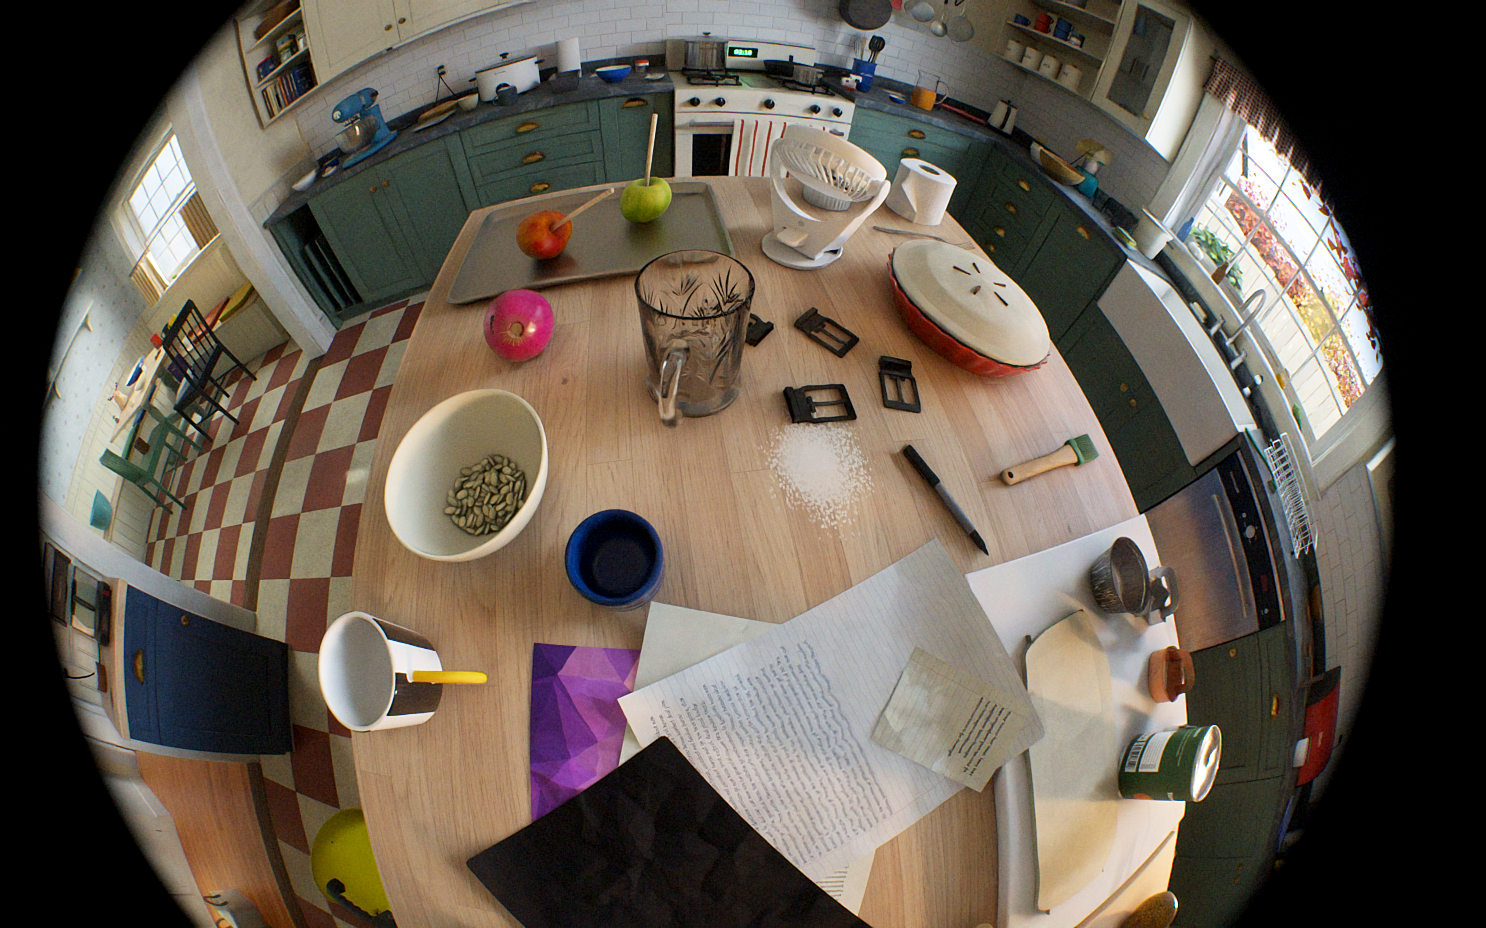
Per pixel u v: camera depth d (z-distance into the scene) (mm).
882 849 231
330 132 954
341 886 388
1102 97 658
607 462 363
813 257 499
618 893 209
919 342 455
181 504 1062
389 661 266
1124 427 1112
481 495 328
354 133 808
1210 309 770
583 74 1283
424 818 215
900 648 304
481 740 255
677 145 1329
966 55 1149
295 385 1521
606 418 383
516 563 320
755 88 1159
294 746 809
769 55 1289
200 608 662
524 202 548
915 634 308
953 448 391
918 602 318
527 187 1411
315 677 956
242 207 668
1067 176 1019
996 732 255
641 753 262
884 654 302
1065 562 320
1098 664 268
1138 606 267
